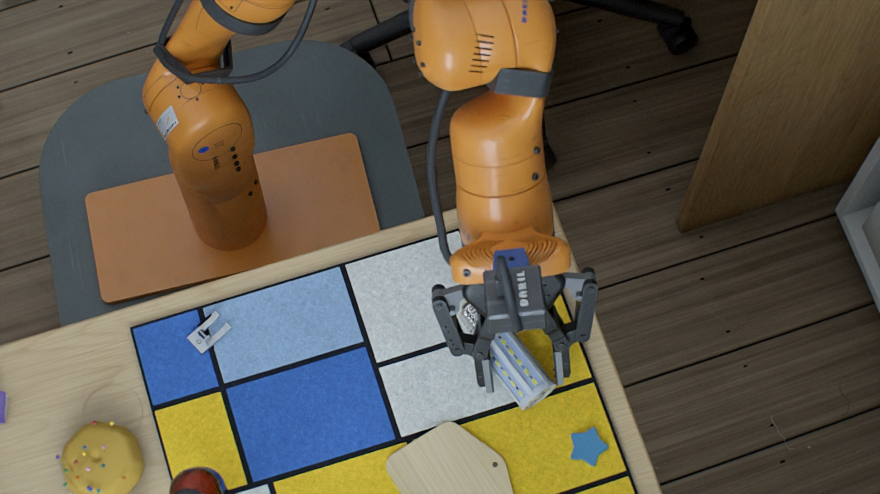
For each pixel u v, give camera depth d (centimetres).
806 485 198.8
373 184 182.8
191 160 152.9
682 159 217.0
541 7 105.5
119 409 126.9
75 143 185.3
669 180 215.8
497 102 110.6
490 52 104.8
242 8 138.3
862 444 200.8
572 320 129.3
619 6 216.1
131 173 183.6
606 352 128.6
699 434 201.6
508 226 112.7
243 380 127.5
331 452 125.1
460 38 104.0
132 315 130.1
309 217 180.2
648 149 217.6
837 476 199.1
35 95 221.8
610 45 224.1
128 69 223.2
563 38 224.6
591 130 218.8
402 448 124.6
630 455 125.2
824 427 202.0
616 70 222.5
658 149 217.6
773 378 204.5
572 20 225.7
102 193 181.6
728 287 209.5
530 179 111.6
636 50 223.8
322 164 182.7
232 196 165.0
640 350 206.2
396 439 125.5
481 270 110.4
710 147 187.2
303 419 126.2
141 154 184.6
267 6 138.3
